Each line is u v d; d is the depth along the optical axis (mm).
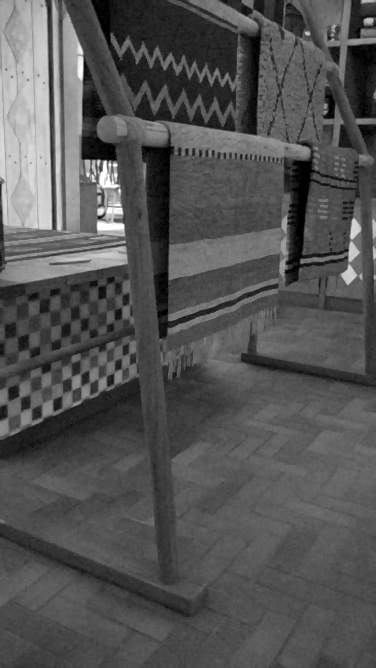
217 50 1390
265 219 1392
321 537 1287
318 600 1095
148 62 1168
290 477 1539
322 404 2039
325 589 1124
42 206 4799
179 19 1240
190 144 1062
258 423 1867
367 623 1042
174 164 1027
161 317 1168
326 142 3729
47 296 1596
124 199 950
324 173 1689
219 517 1352
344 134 3330
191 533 1285
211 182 1144
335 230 1848
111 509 1368
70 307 1682
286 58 1690
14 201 4569
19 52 4385
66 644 975
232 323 1297
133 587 1095
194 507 1387
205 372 2335
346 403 2056
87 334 1765
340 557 1223
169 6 1204
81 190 5534
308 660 958
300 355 2593
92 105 1137
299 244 1748
